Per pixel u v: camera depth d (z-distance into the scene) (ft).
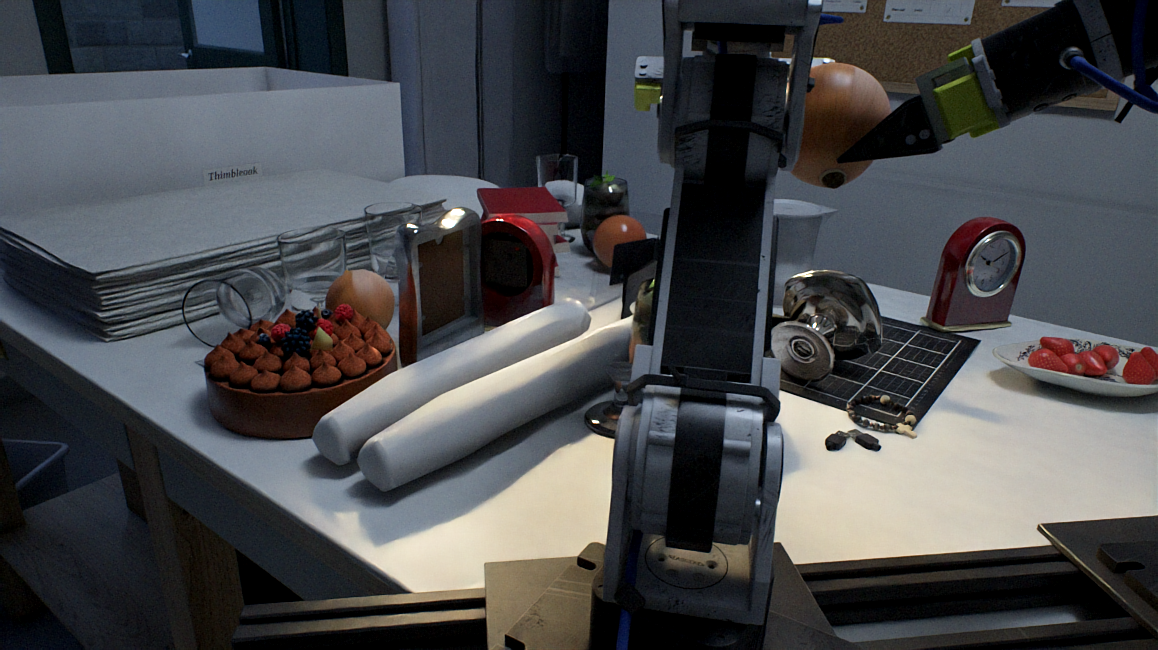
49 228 3.303
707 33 1.407
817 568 1.710
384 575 1.796
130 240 3.177
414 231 2.548
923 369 2.927
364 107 5.113
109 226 3.362
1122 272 6.056
